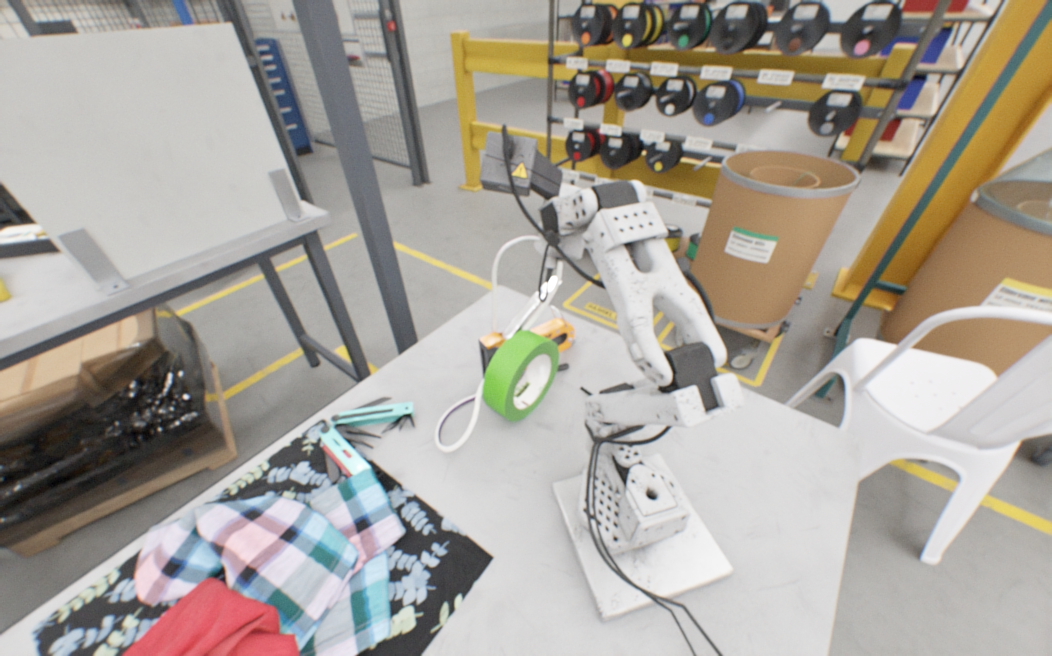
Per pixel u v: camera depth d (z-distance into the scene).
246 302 2.265
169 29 0.752
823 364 1.779
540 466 0.489
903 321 1.440
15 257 0.934
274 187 0.997
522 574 0.400
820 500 0.448
